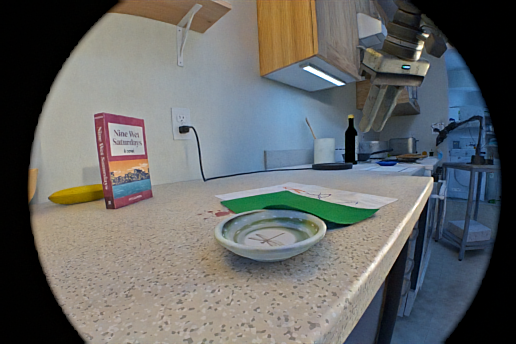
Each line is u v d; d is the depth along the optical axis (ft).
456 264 5.060
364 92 5.710
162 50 2.117
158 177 2.249
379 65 0.971
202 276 0.474
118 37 1.777
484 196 11.172
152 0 1.658
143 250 0.617
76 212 1.119
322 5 2.454
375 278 0.497
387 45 0.965
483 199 10.553
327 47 2.591
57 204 1.380
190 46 2.339
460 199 11.577
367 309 2.484
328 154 3.754
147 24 1.953
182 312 0.356
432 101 6.331
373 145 4.906
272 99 3.423
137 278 0.464
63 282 0.420
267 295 0.400
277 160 3.539
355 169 2.811
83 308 0.343
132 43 1.887
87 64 1.626
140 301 0.383
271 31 2.867
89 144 1.747
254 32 3.013
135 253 0.596
